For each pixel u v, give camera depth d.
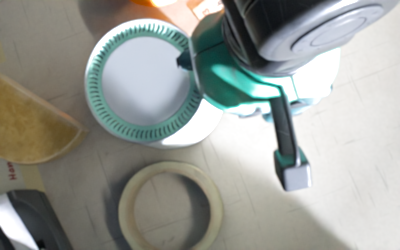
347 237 0.620
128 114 0.563
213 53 0.422
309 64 0.396
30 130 0.672
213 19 0.442
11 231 0.629
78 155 0.687
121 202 0.646
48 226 0.642
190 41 0.449
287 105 0.403
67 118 0.673
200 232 0.649
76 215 0.676
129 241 0.637
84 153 0.687
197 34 0.438
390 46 0.647
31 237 0.644
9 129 0.676
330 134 0.642
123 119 0.564
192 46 0.440
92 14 0.714
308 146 0.644
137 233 0.650
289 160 0.403
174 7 0.698
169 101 0.559
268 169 0.648
